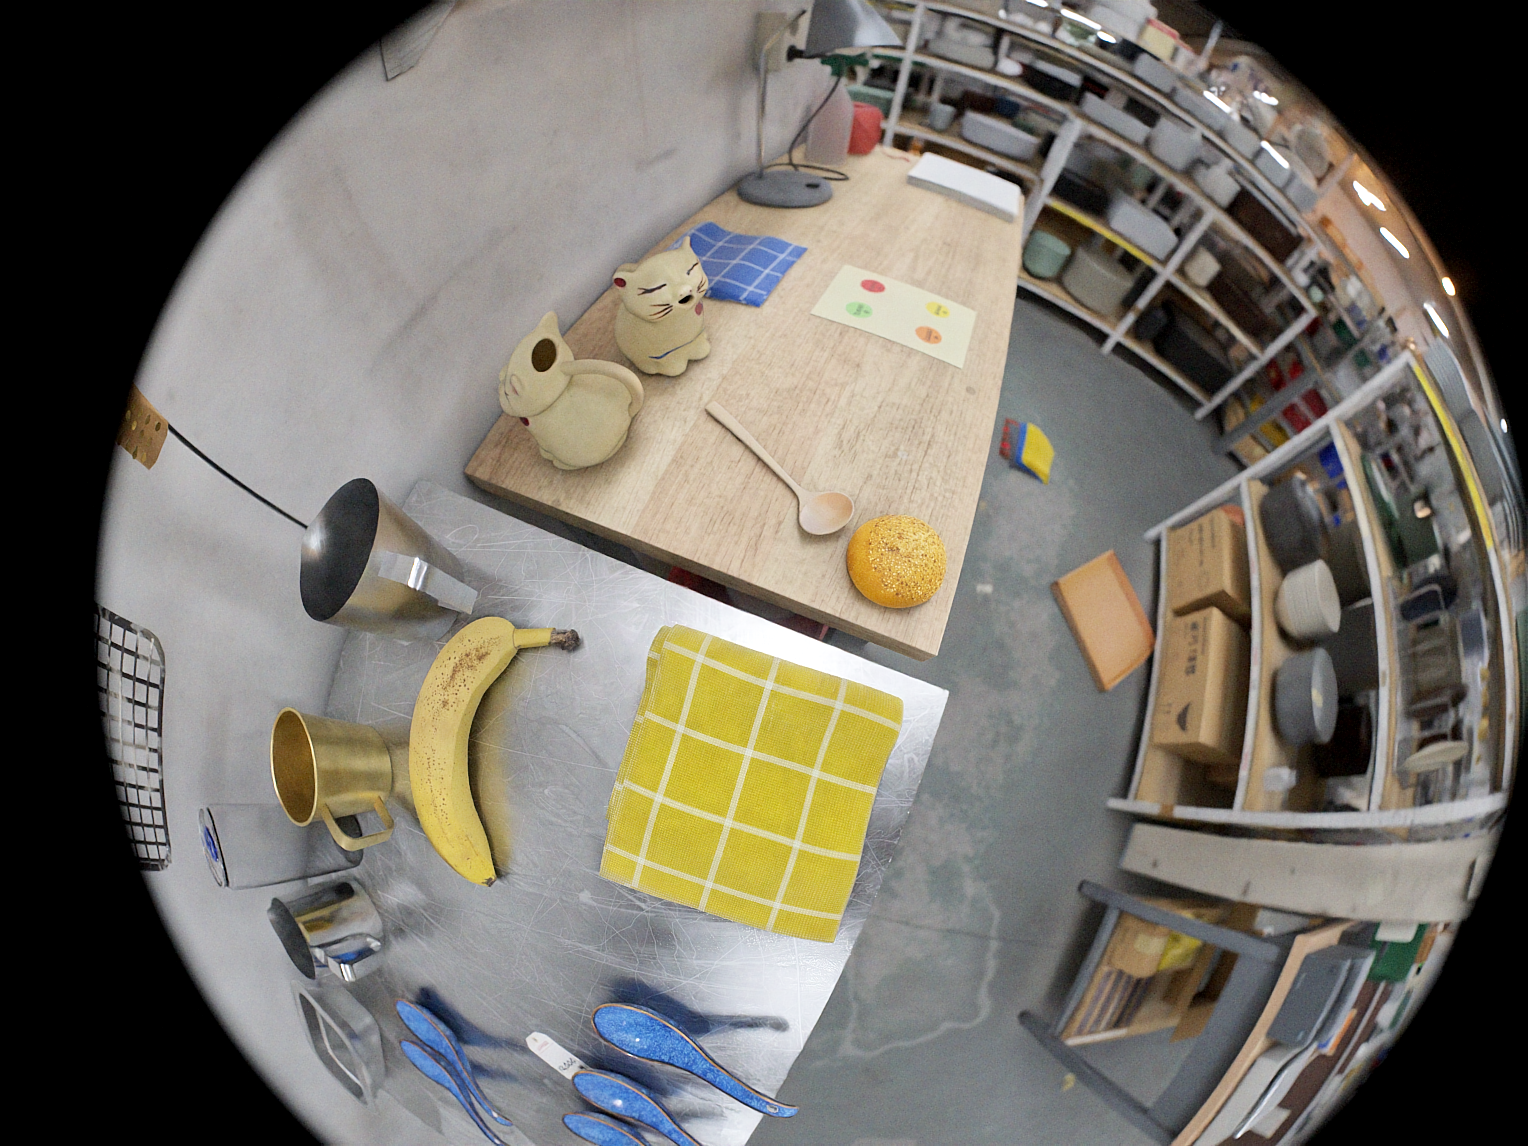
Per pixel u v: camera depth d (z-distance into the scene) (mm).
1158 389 1686
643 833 228
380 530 159
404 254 147
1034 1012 961
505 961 197
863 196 502
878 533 316
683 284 281
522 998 190
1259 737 677
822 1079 863
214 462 69
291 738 151
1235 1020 327
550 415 278
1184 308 1451
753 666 249
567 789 236
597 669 256
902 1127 805
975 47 648
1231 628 979
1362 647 553
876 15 161
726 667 245
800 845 235
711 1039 202
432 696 199
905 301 428
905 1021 942
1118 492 1449
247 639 127
